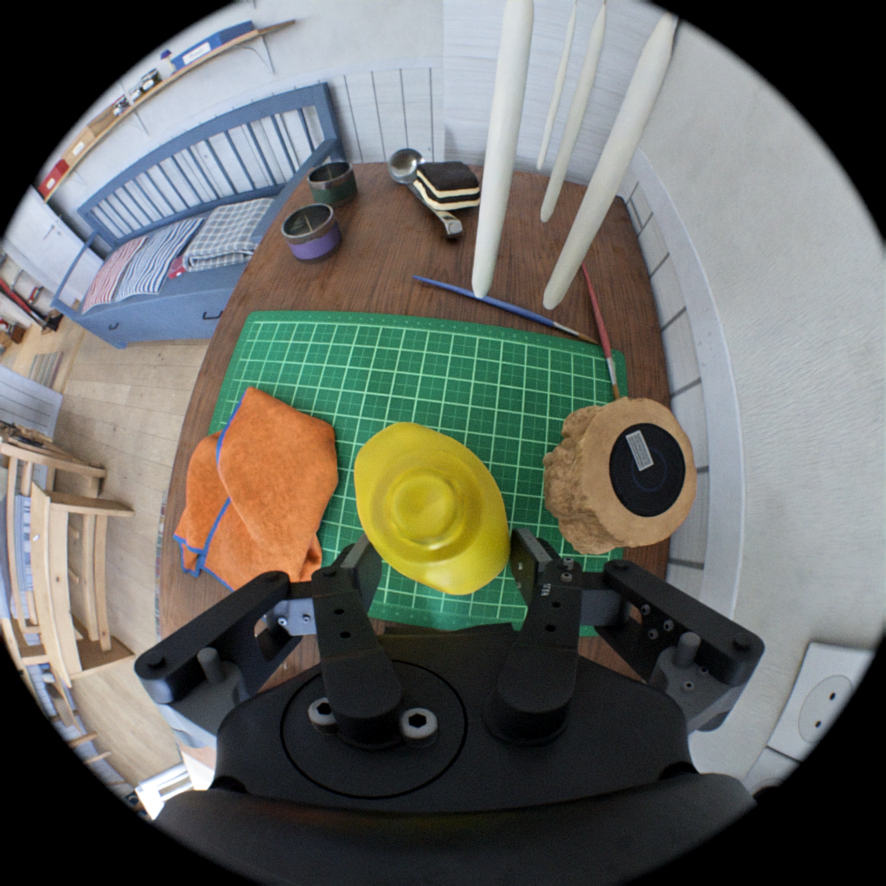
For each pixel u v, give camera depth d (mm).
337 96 590
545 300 214
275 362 301
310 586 89
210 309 953
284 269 335
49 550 526
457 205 327
